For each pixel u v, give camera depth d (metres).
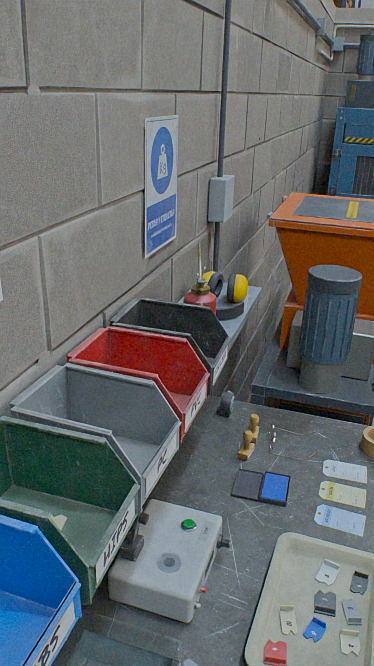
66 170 0.846
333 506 1.371
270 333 3.583
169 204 1.312
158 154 1.192
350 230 1.846
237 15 1.643
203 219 1.627
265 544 1.250
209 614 1.075
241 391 2.803
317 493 1.415
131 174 1.079
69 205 0.874
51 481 0.756
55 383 0.856
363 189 4.927
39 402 0.820
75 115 0.843
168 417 0.852
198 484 1.437
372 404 1.792
